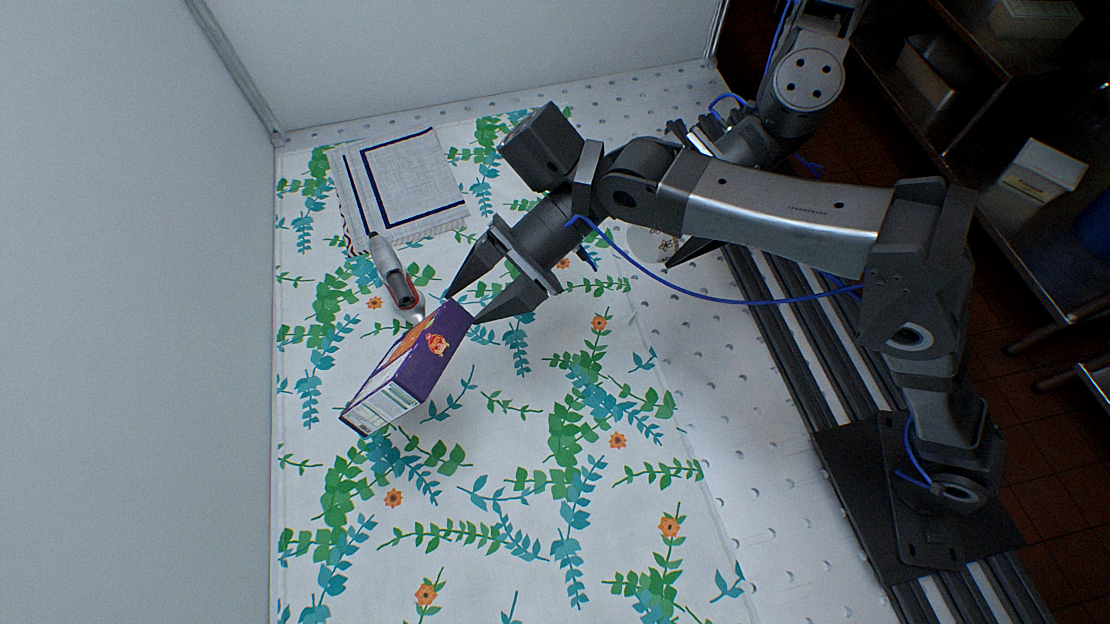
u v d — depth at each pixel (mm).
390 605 629
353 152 974
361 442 722
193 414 567
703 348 785
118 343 481
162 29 682
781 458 707
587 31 980
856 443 679
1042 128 1771
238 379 675
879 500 646
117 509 438
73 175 472
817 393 718
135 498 460
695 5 988
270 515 679
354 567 649
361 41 893
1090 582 1351
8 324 378
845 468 665
